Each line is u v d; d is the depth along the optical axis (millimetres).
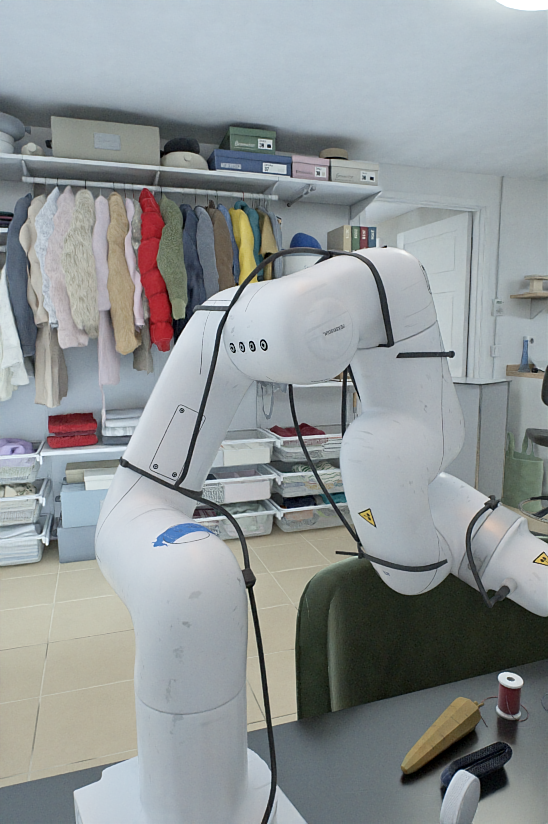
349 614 727
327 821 483
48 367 2502
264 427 3398
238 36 1982
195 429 422
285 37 1991
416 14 1844
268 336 369
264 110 2645
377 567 482
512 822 478
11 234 2343
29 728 1600
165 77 2296
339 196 3175
